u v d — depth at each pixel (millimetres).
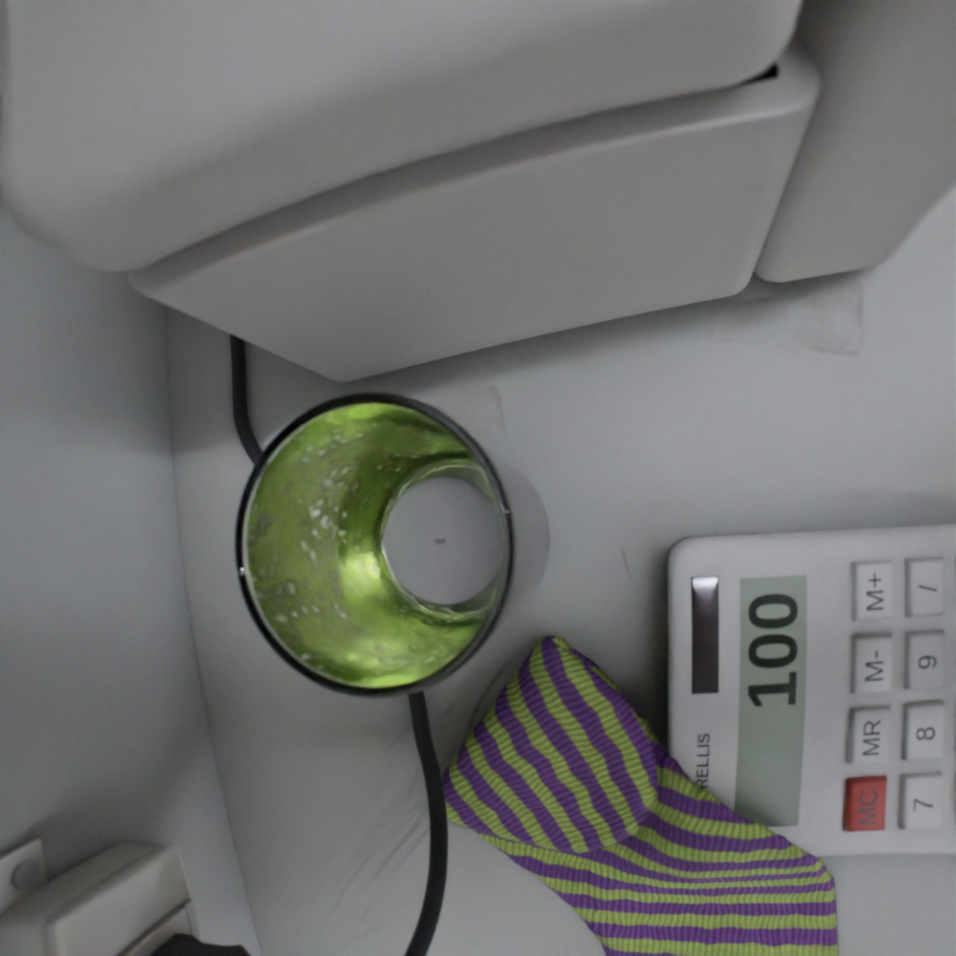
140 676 204
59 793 159
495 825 191
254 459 229
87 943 131
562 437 206
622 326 203
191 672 231
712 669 170
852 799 156
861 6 76
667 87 87
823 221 138
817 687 163
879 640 158
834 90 93
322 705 221
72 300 200
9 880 136
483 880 201
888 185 121
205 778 223
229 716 232
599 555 200
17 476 169
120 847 166
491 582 186
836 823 158
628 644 195
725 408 193
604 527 200
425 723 202
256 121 83
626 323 203
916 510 174
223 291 133
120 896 143
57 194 89
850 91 91
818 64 92
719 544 173
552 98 87
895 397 178
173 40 80
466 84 82
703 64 81
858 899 168
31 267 183
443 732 209
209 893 205
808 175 120
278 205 107
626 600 197
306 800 221
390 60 76
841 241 151
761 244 155
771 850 155
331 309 155
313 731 222
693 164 110
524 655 204
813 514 183
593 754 179
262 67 77
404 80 80
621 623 197
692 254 153
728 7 70
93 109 83
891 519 176
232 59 77
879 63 83
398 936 207
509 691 189
